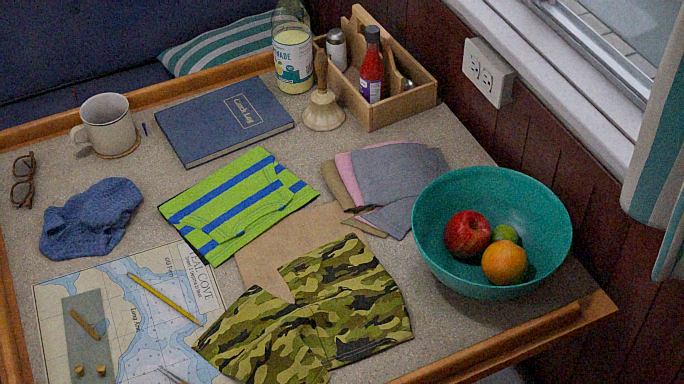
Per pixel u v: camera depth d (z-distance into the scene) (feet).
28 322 3.909
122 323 3.891
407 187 4.363
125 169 4.631
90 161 4.685
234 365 3.680
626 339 4.034
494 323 3.838
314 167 4.601
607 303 3.898
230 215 4.303
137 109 4.998
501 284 3.853
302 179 4.538
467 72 4.473
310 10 7.086
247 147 4.732
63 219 4.286
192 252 4.188
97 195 4.286
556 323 3.766
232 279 4.062
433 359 3.711
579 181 3.966
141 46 6.501
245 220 4.275
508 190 4.150
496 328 3.818
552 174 4.186
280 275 4.053
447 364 3.575
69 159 4.702
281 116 4.826
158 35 6.496
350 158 4.527
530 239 4.092
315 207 4.367
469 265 4.060
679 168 2.870
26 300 4.002
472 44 4.319
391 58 4.681
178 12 6.437
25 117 6.271
